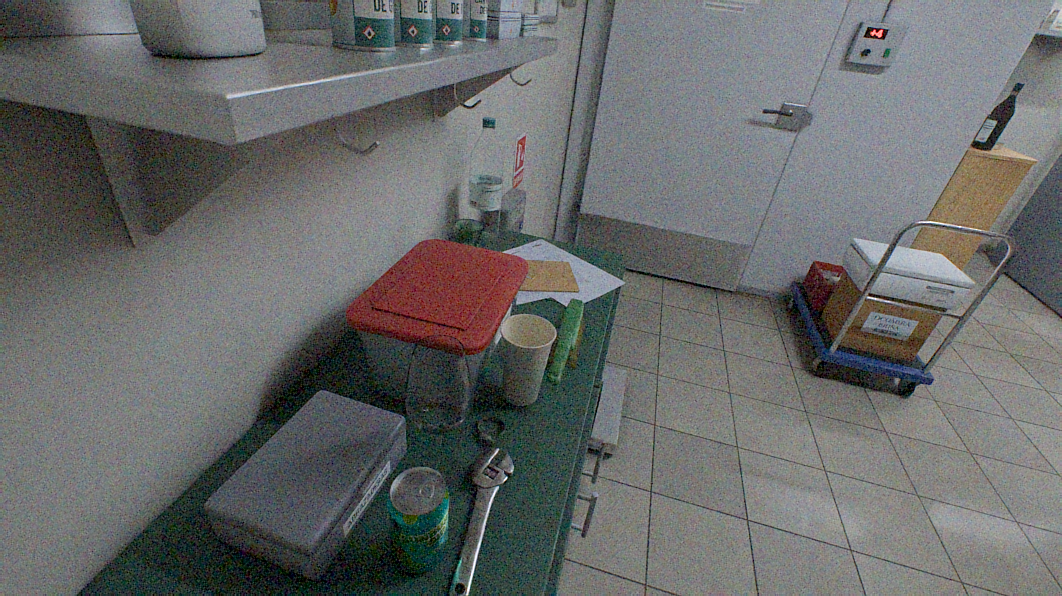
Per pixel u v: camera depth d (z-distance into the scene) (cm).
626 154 271.2
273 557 52.7
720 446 188.6
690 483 172.0
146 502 56.0
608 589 137.5
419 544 51.1
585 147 282.3
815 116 244.4
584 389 84.2
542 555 58.1
